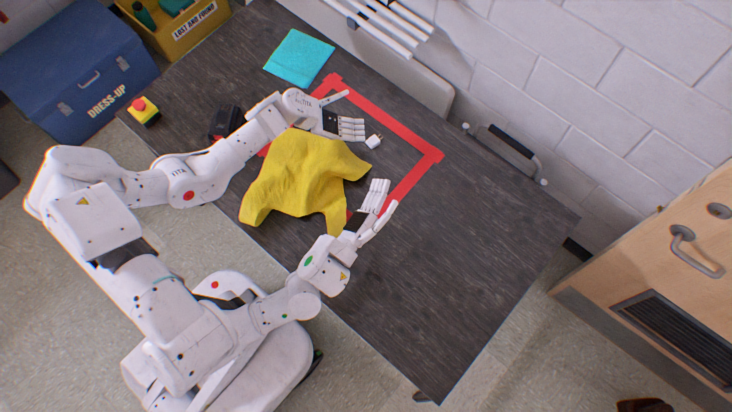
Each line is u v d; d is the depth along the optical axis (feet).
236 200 5.174
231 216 5.108
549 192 6.914
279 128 4.355
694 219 4.123
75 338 7.274
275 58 5.816
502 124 6.518
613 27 4.307
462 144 5.386
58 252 7.775
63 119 7.853
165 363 2.753
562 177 6.444
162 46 8.681
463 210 5.100
